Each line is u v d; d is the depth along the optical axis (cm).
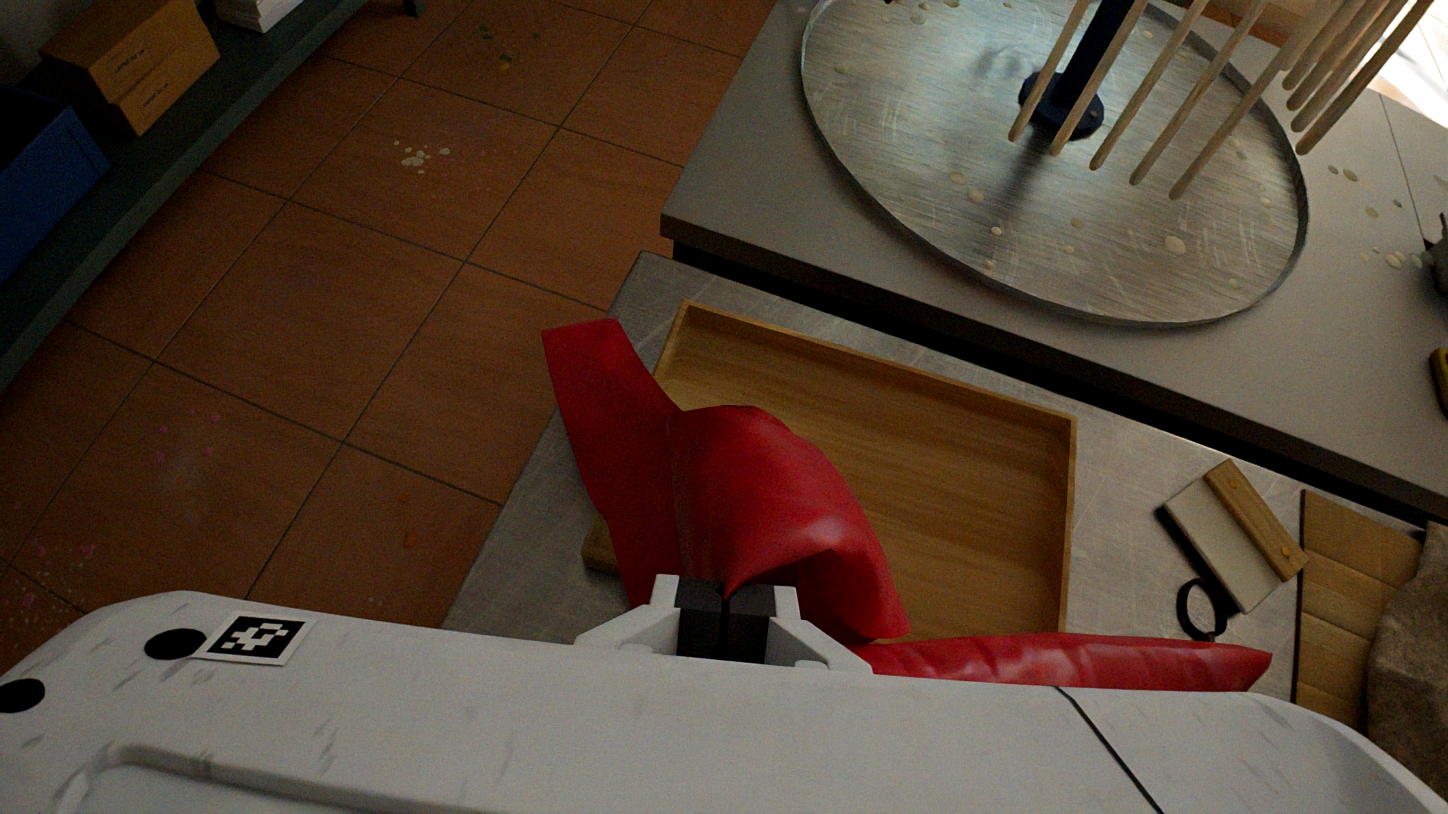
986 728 10.1
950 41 77.9
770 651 14.5
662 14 203.5
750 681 10.7
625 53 193.3
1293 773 9.2
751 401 52.6
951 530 49.4
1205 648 23.0
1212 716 10.6
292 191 158.7
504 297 150.9
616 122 179.8
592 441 43.5
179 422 129.2
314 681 9.4
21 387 128.1
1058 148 56.2
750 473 18.8
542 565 46.0
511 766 8.5
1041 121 72.6
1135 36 83.6
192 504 122.2
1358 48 55.6
